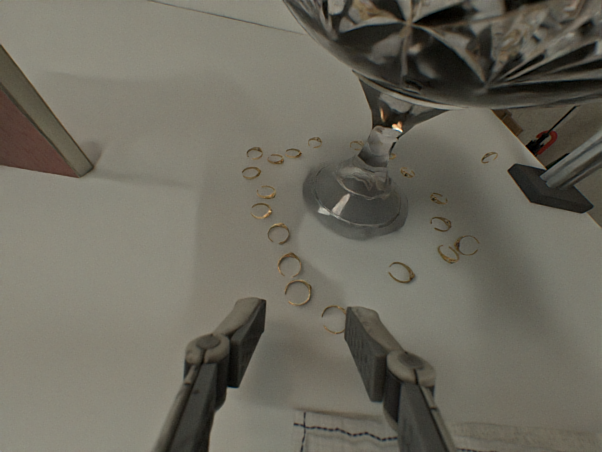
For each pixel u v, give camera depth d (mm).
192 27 464
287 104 300
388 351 65
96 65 294
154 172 186
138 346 110
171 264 138
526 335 141
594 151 204
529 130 1088
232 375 64
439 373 121
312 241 164
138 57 329
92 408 94
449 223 191
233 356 64
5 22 342
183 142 216
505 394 119
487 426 108
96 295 121
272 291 136
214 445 92
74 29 364
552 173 236
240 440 94
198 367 51
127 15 453
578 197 231
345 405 106
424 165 251
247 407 101
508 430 108
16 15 367
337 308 135
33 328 108
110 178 175
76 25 377
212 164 202
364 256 162
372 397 62
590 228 220
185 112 251
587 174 219
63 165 161
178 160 199
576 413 118
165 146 209
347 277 149
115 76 282
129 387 100
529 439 107
